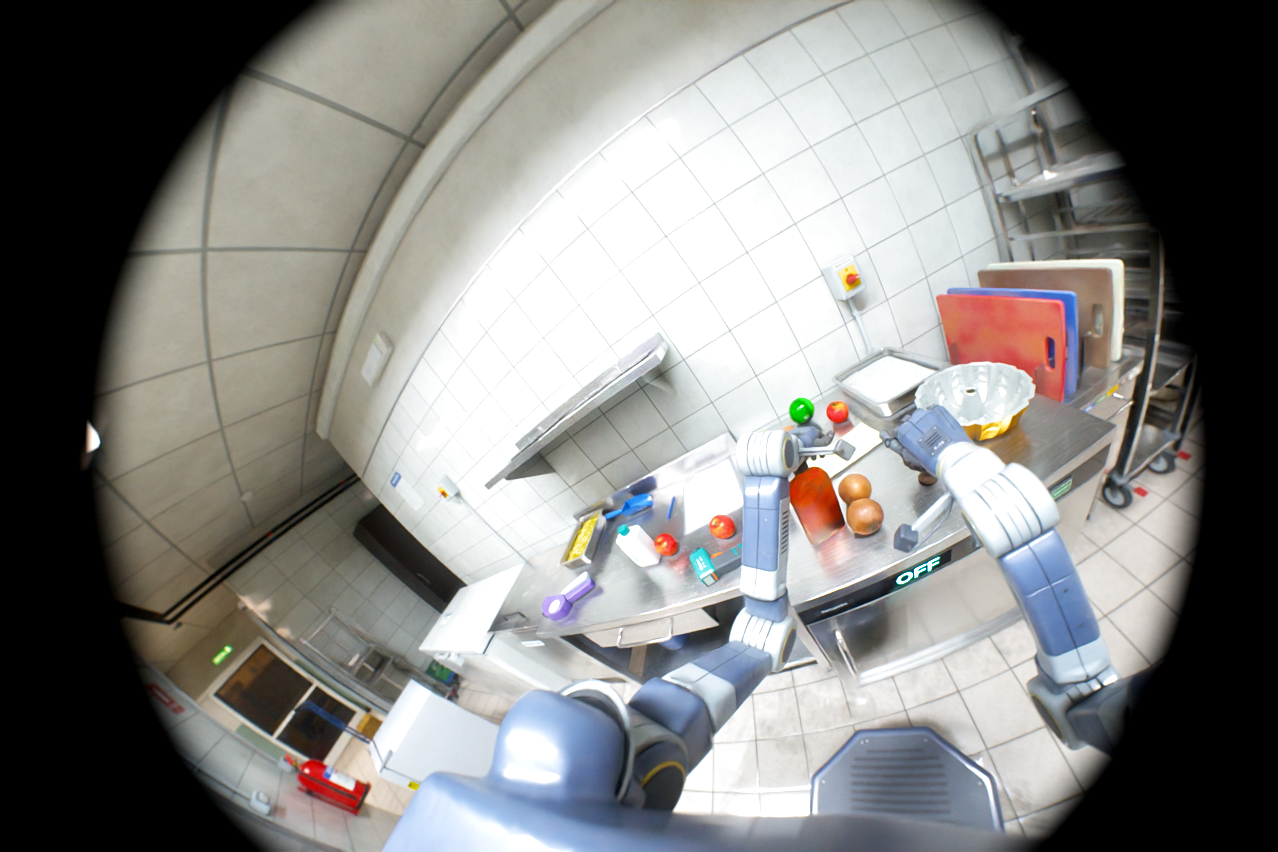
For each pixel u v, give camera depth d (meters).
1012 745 0.308
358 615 2.037
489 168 0.729
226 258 0.381
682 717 0.200
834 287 0.771
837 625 0.500
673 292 0.902
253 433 0.986
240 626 1.814
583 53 0.506
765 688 0.989
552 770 0.114
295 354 0.957
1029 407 0.350
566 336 1.024
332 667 1.579
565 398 1.149
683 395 1.077
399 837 0.069
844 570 0.452
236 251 0.399
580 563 1.101
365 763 1.681
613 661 1.143
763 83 0.508
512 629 1.064
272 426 1.112
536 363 1.091
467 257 0.904
